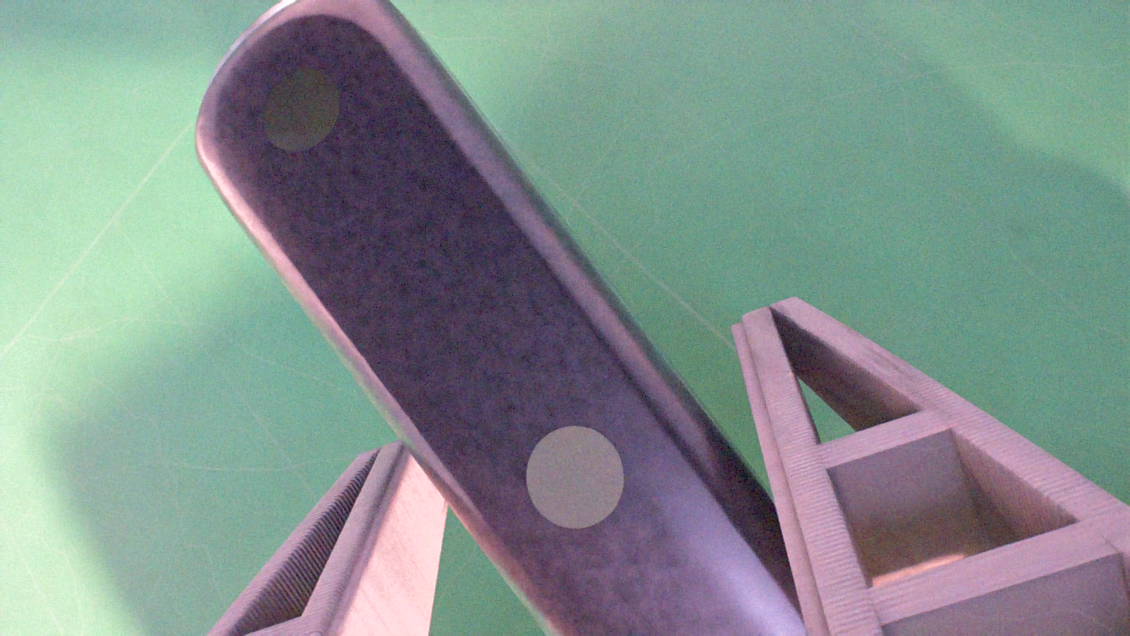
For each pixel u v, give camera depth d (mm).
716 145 153
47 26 208
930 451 54
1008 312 133
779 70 154
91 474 170
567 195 158
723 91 155
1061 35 142
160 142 188
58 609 164
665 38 161
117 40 200
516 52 169
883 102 147
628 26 164
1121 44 139
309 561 74
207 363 170
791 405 62
